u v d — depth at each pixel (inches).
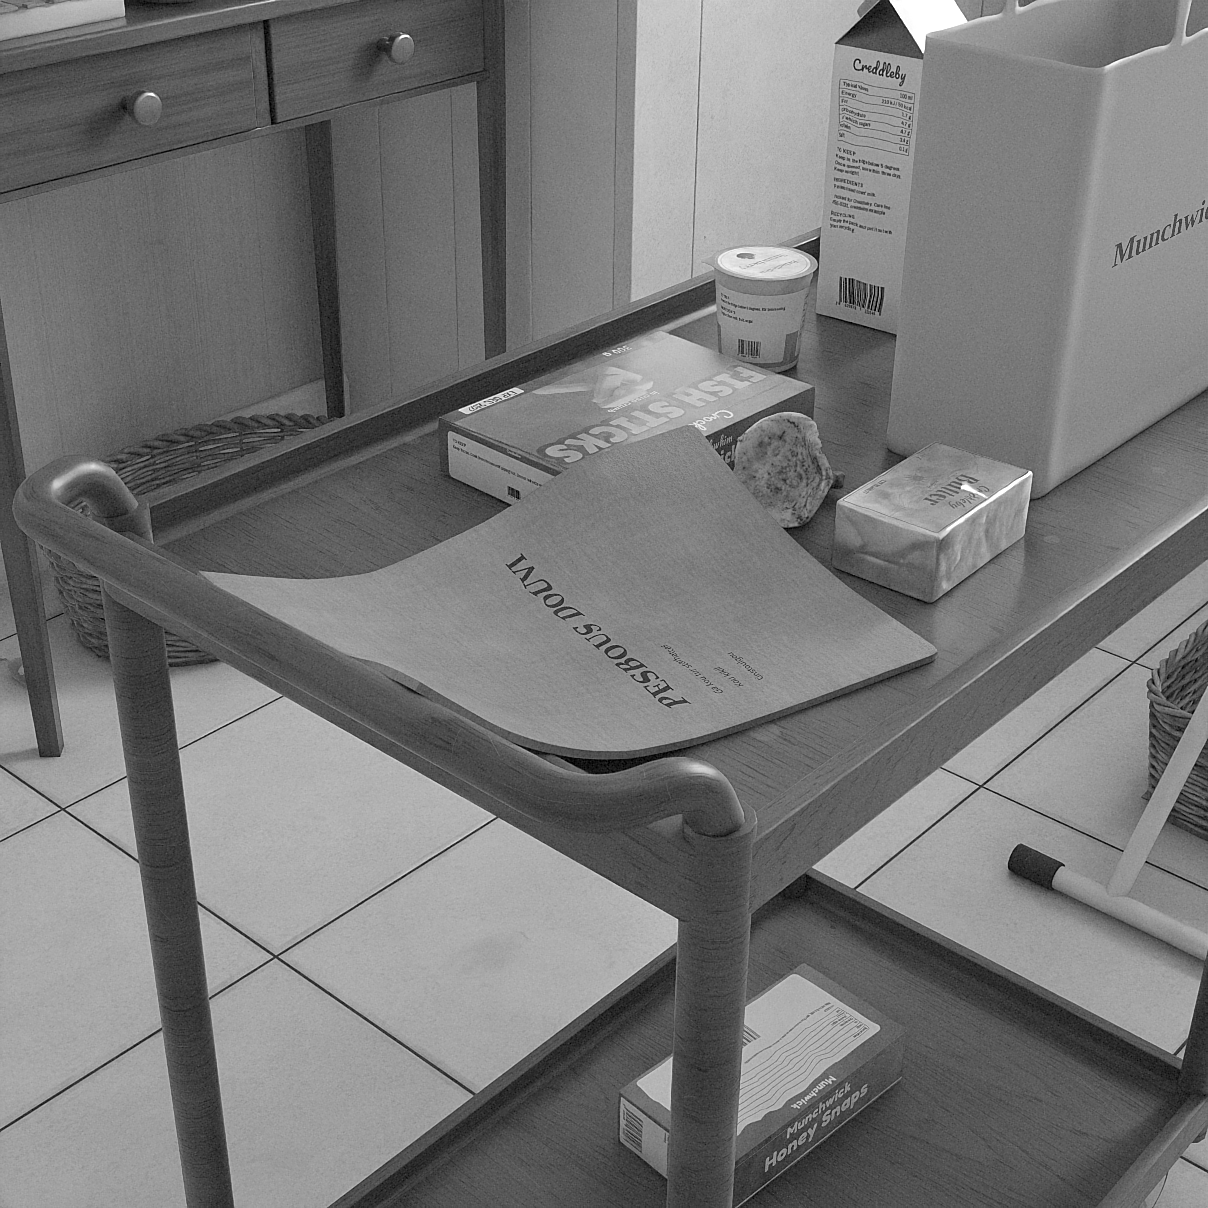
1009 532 39.12
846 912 65.70
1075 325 39.80
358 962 70.72
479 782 27.94
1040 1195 54.76
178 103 75.18
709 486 39.17
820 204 101.21
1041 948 71.92
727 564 37.78
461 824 78.37
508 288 97.01
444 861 76.17
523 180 93.37
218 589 32.04
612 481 38.65
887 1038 57.36
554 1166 55.49
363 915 73.13
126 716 39.97
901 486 38.36
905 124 47.15
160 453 97.01
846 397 46.19
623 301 91.81
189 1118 45.73
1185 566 39.48
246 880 74.93
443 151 96.50
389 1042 67.00
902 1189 54.89
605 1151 56.03
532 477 39.91
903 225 48.34
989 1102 57.99
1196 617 94.23
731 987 30.14
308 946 71.49
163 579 32.40
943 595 37.59
